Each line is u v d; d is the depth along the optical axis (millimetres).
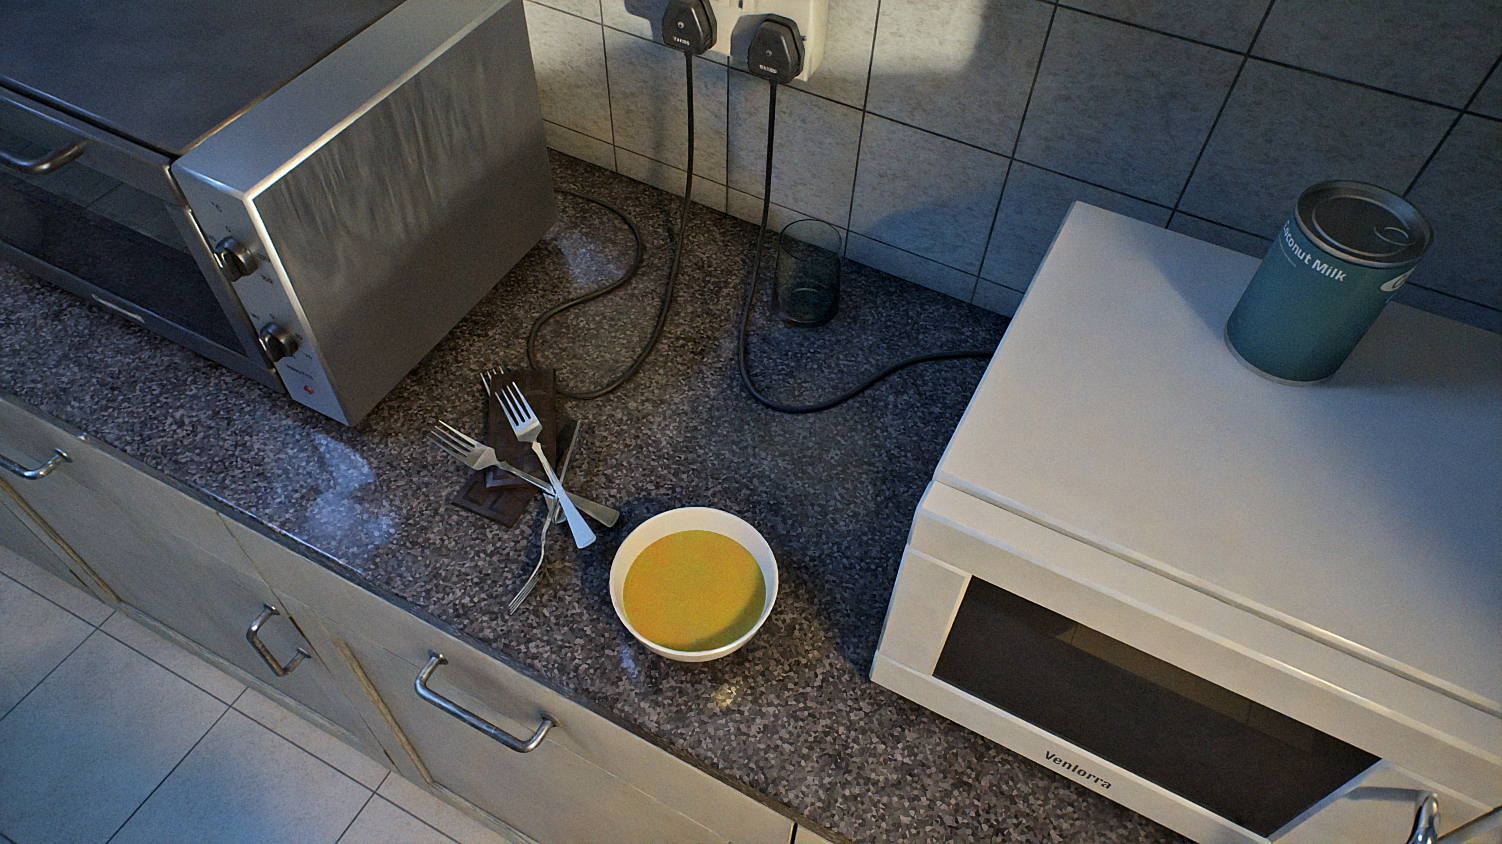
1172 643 585
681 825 949
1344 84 766
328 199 801
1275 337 656
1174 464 634
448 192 931
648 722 796
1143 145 873
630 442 965
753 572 845
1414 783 571
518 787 1216
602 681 816
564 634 841
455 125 904
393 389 998
